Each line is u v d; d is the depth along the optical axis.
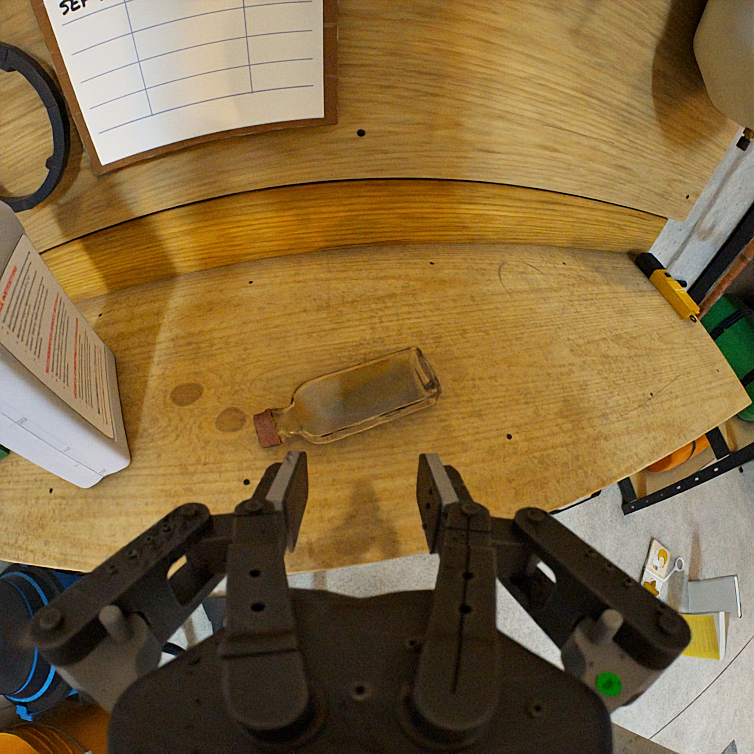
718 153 0.253
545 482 0.232
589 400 0.277
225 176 0.253
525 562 0.077
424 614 0.053
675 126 0.231
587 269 0.402
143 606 0.051
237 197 0.292
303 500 0.119
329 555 0.199
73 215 0.222
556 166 0.294
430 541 0.098
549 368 0.295
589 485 0.229
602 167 0.293
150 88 0.151
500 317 0.329
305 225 0.342
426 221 0.366
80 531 0.181
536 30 0.166
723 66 0.108
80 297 0.321
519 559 0.078
